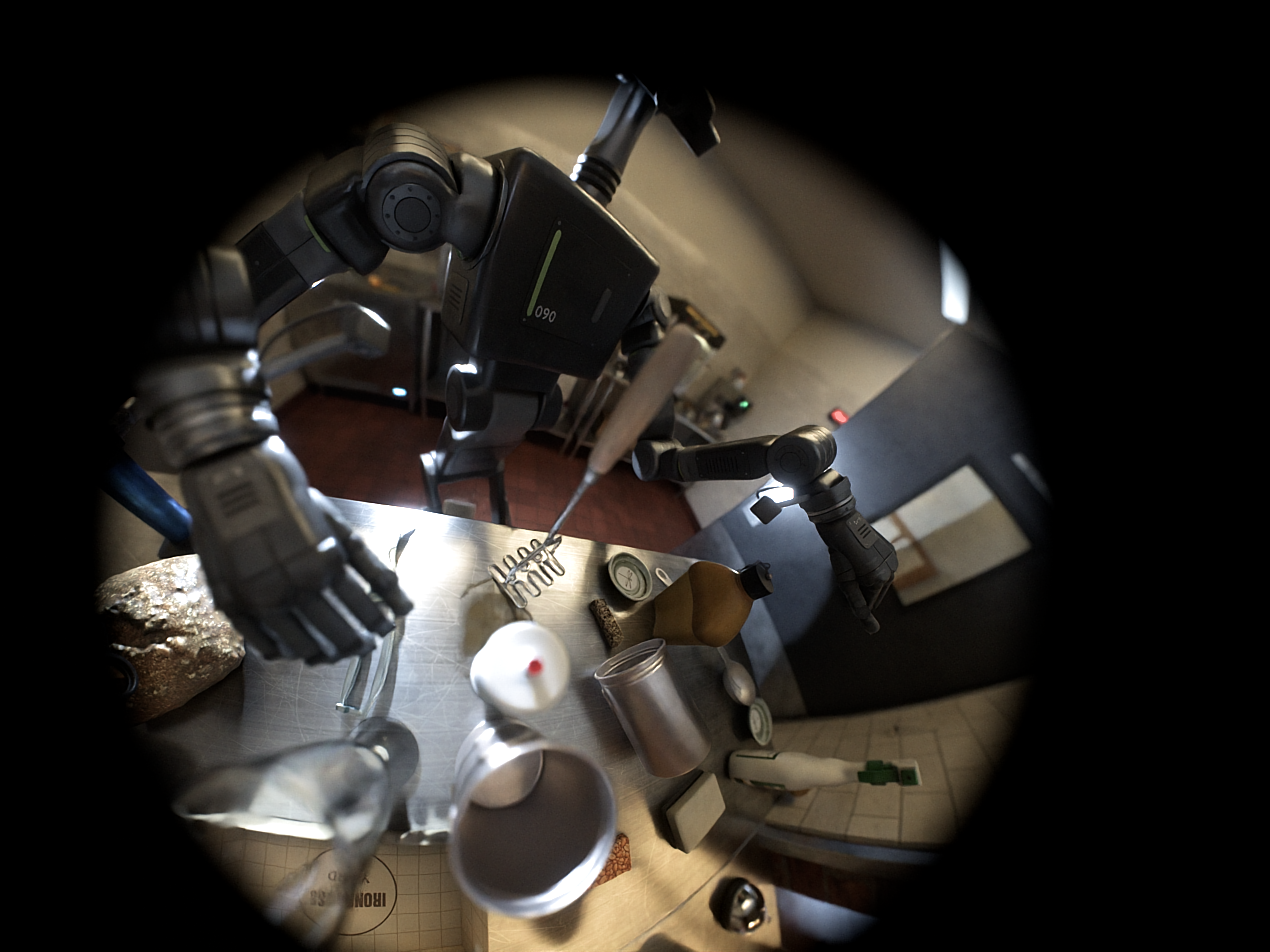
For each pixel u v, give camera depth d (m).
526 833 0.130
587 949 0.100
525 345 0.284
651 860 0.179
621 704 0.228
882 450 0.461
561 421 2.100
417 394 1.505
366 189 0.069
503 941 0.090
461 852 0.079
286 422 1.037
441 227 0.124
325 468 1.068
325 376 1.141
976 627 0.235
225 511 0.061
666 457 0.423
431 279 1.155
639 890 0.153
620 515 2.132
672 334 0.096
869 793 0.192
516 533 0.354
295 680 0.143
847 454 0.560
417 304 0.959
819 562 0.657
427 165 0.070
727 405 2.041
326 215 0.070
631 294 0.276
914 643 0.373
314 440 1.100
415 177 0.074
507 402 0.411
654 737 0.206
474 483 1.550
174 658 0.064
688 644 0.312
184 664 0.069
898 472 0.427
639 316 0.319
